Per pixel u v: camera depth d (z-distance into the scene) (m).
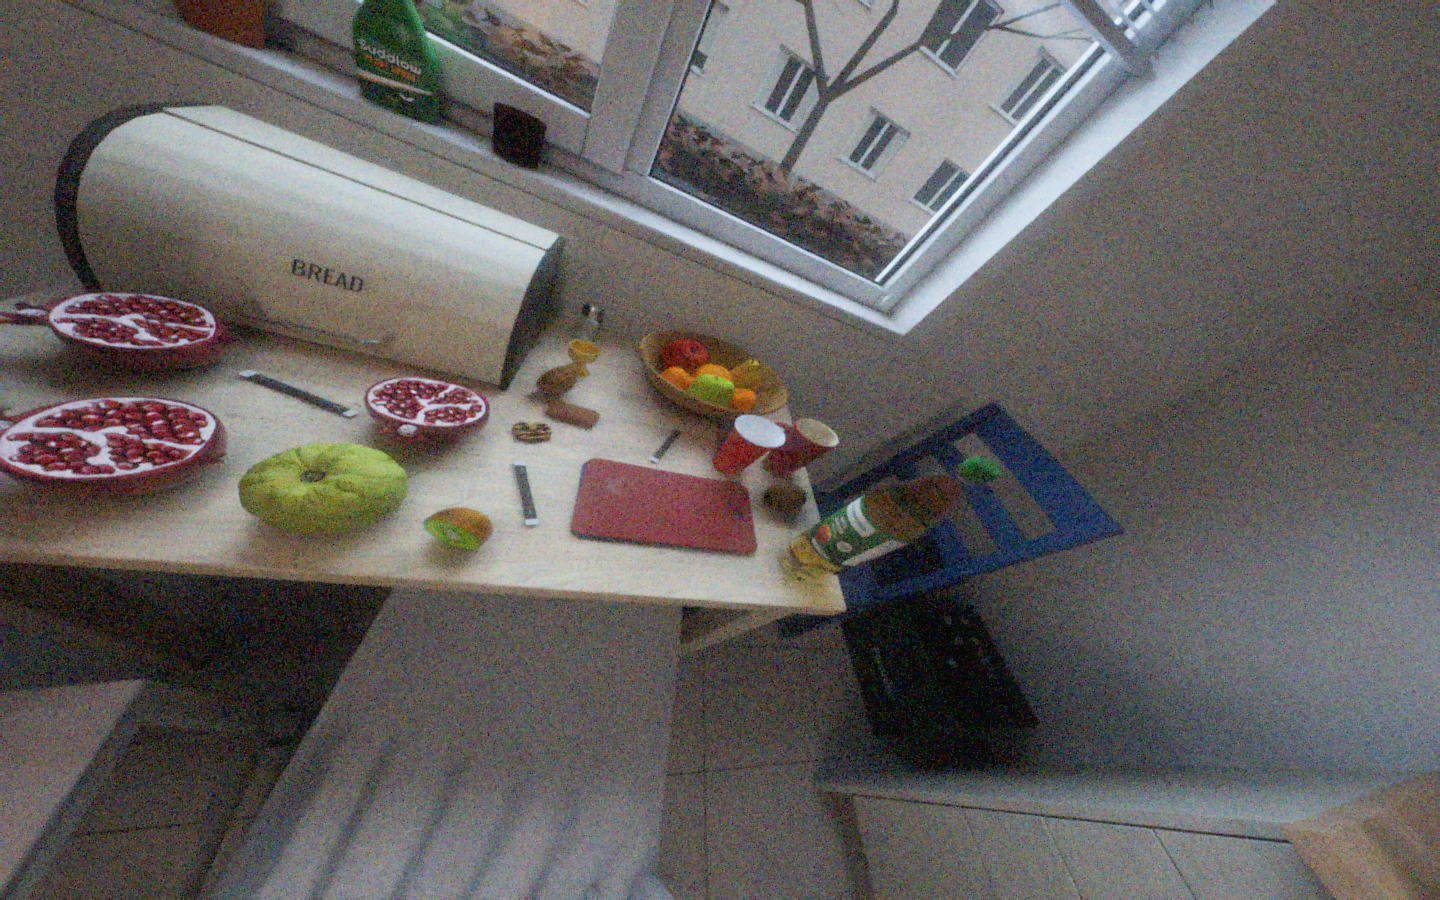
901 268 0.874
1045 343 0.916
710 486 0.601
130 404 0.327
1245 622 0.878
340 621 0.859
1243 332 0.919
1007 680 1.193
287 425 0.414
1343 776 0.668
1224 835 0.480
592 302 0.692
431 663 0.537
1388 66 0.541
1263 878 0.444
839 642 1.354
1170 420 1.099
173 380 0.398
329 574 0.342
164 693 0.359
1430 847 0.448
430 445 0.465
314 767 0.434
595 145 0.636
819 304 0.800
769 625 1.288
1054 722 1.101
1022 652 1.220
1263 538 0.895
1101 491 1.181
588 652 0.625
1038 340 0.907
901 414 1.101
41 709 0.304
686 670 1.083
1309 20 0.500
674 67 0.580
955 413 1.109
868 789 0.874
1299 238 0.737
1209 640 0.914
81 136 0.373
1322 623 0.797
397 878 0.406
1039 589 1.235
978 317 0.846
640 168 0.681
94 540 0.296
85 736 0.304
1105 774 0.838
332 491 0.321
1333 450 0.853
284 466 0.321
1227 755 0.842
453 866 0.426
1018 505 1.370
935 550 1.543
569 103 0.616
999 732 1.203
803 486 0.711
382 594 0.923
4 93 0.494
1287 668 0.814
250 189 0.421
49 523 0.293
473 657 0.560
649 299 0.772
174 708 0.376
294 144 0.478
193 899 0.483
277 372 0.450
